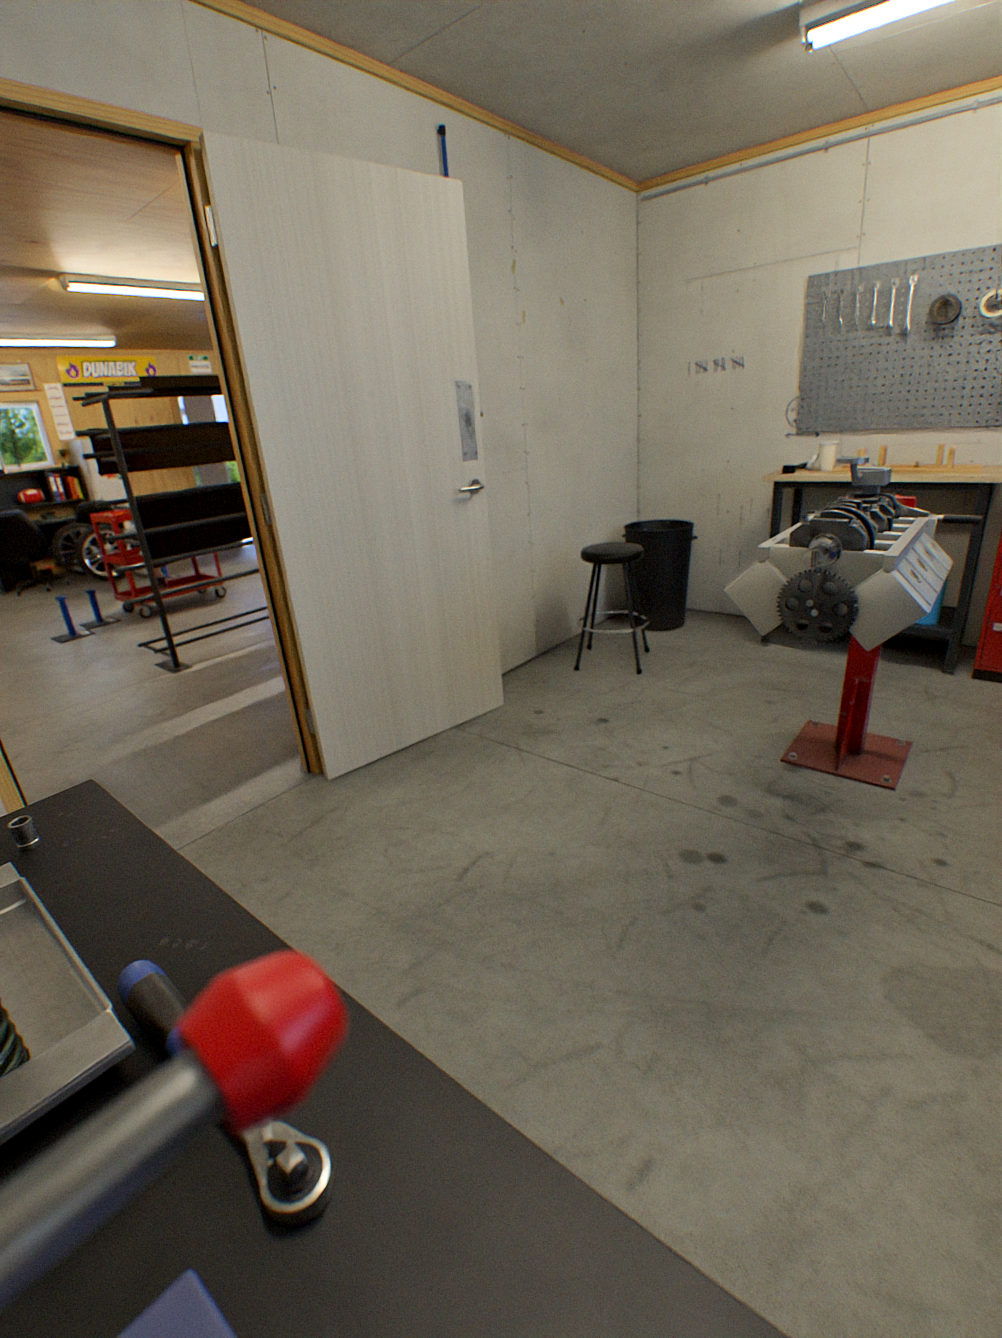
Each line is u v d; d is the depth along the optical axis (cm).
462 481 247.0
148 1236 26.4
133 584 491.2
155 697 338.4
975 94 242.7
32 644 461.8
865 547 138.2
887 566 133.7
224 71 171.4
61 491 721.7
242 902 179.6
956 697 263.2
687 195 327.3
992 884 161.2
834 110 263.3
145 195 318.9
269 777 246.9
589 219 314.4
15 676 392.9
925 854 174.6
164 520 388.1
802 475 293.7
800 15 191.9
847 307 297.3
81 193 306.4
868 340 296.4
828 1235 94.4
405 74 214.6
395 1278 24.5
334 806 223.8
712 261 330.8
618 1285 23.7
